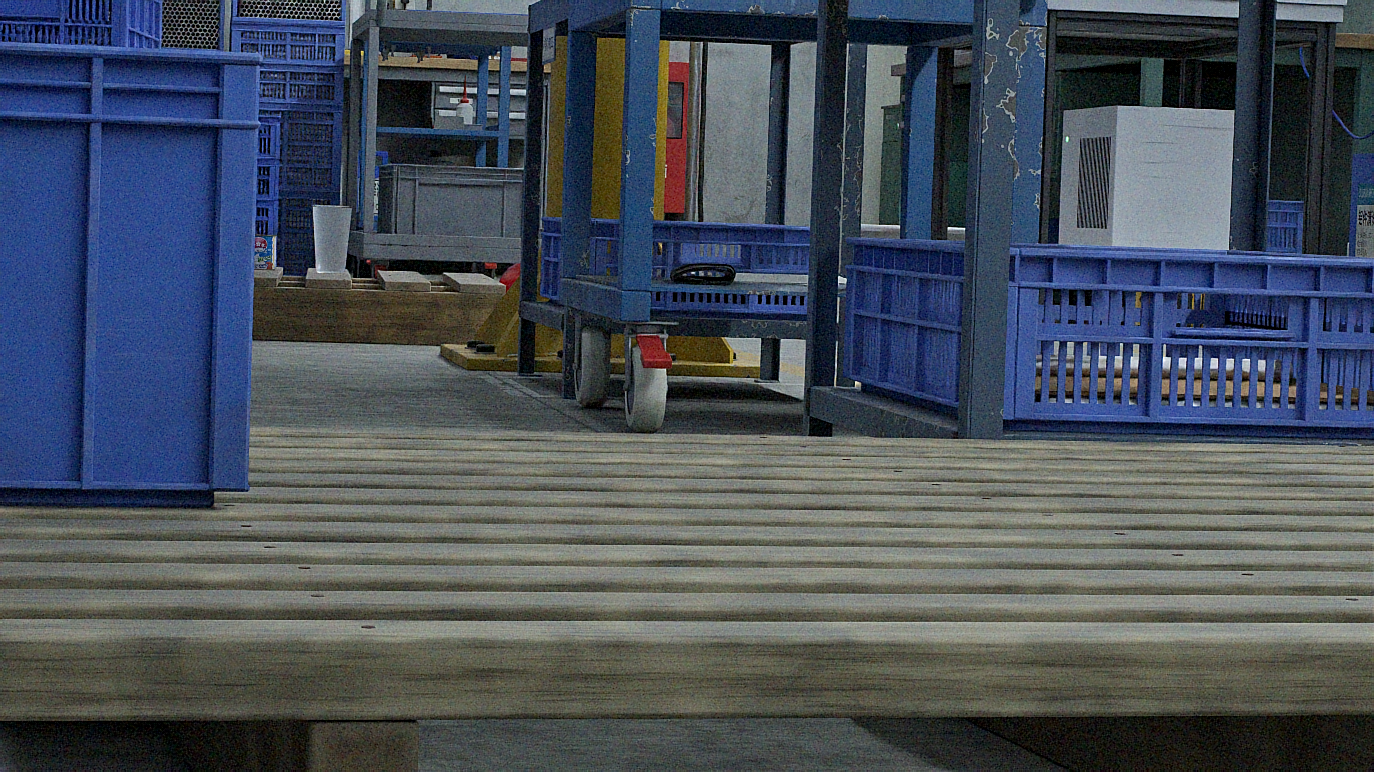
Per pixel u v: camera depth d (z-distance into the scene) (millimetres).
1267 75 3326
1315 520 1957
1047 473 2250
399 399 4989
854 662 1348
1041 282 2672
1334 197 9443
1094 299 2691
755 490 2068
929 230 5049
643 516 1843
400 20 9365
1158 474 2276
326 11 11936
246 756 1491
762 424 4699
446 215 9621
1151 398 2694
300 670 1292
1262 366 2979
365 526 1726
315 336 6849
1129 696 1378
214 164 1782
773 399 5334
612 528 1761
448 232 9625
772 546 1696
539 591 1521
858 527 1872
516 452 2274
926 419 2804
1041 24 4422
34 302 1762
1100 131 6501
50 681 1268
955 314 2858
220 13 11778
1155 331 2691
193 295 1784
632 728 1920
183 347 1784
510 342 6002
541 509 1856
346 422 4439
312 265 11862
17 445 1764
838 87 3271
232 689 1286
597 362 4888
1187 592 1600
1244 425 2723
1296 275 2717
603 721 1942
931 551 1698
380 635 1301
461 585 1511
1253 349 2715
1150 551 1737
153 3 7215
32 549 1563
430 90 13242
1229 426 2721
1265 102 3330
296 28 11794
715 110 13944
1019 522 1897
